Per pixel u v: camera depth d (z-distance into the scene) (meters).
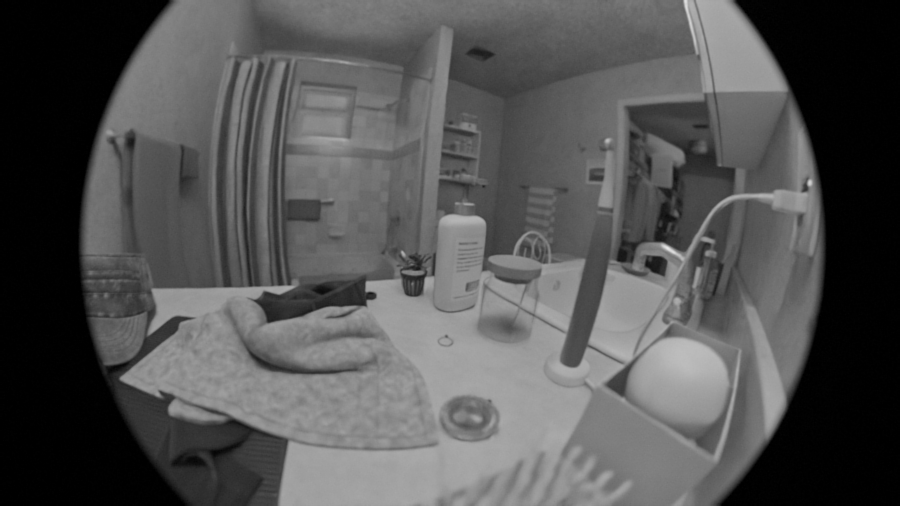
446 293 0.378
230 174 1.122
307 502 0.082
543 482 0.070
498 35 1.595
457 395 0.209
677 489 0.055
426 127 1.734
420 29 1.582
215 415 0.106
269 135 1.200
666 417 0.081
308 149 2.044
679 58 1.093
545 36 1.485
